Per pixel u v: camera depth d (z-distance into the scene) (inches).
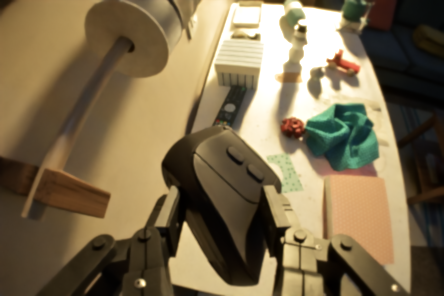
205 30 20.85
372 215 13.73
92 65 6.88
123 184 10.54
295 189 16.58
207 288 14.10
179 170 4.37
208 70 25.11
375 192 14.43
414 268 34.28
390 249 12.43
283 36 25.56
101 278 2.77
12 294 4.14
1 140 3.94
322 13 28.17
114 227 9.96
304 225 15.28
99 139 8.18
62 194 3.03
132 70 6.11
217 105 21.10
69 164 6.64
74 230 7.08
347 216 14.01
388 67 43.12
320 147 17.33
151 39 4.84
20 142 4.54
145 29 4.53
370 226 13.42
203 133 5.29
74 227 7.08
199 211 3.66
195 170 3.99
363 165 15.95
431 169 37.85
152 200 14.45
